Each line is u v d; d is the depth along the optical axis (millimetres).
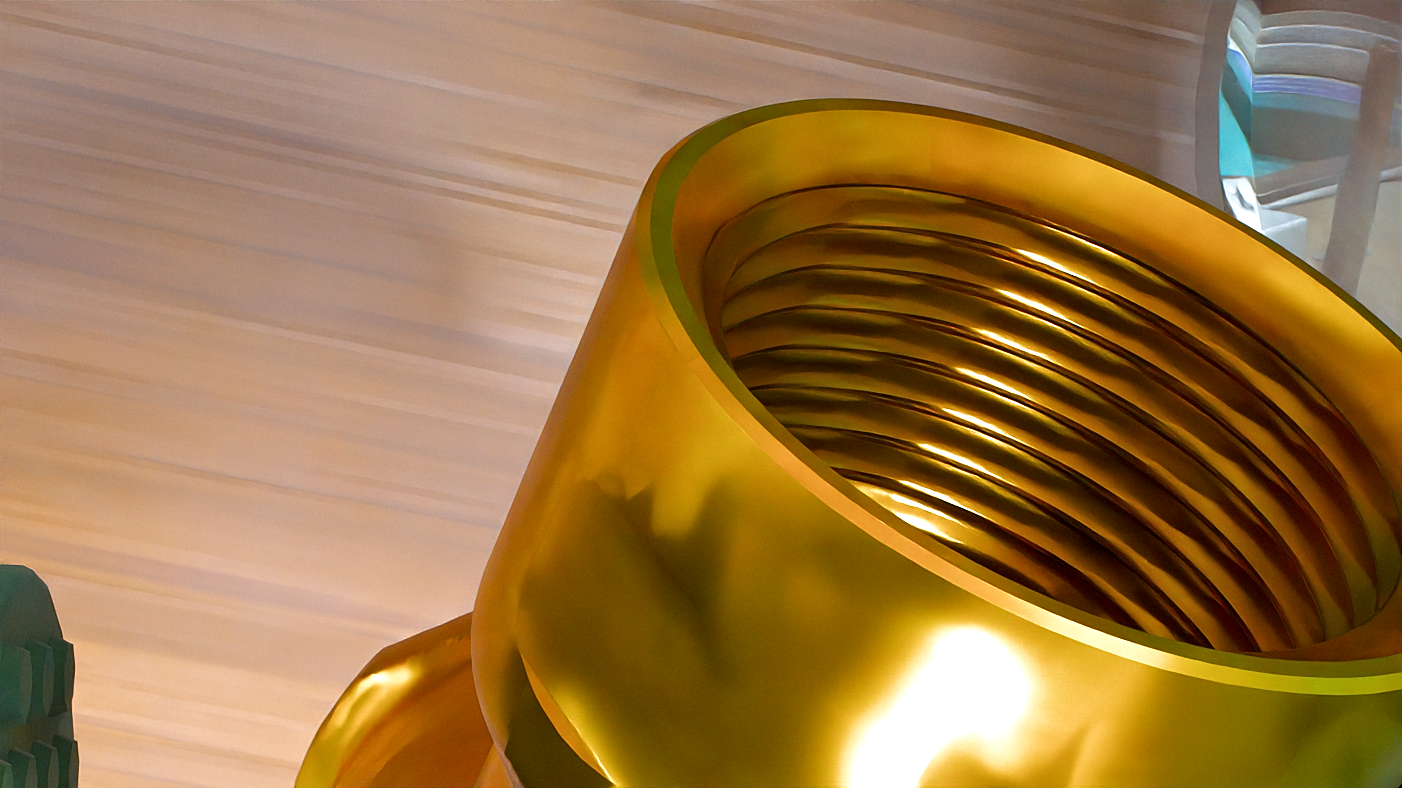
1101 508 132
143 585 230
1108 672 103
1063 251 127
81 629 229
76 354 229
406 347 232
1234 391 127
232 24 231
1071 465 131
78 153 229
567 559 114
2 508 229
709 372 106
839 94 237
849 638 105
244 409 231
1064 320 128
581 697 114
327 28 232
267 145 231
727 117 119
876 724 106
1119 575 133
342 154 232
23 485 229
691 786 110
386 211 232
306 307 231
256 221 231
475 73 233
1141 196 127
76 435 229
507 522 121
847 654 105
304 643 231
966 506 133
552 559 115
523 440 233
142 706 230
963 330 128
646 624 111
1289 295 126
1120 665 103
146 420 230
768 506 105
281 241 231
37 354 229
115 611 230
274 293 231
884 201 124
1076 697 104
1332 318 125
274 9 231
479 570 233
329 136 232
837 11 237
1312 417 124
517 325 233
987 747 105
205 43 231
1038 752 105
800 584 105
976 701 104
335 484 232
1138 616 132
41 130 229
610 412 111
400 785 139
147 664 230
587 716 114
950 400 131
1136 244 127
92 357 229
